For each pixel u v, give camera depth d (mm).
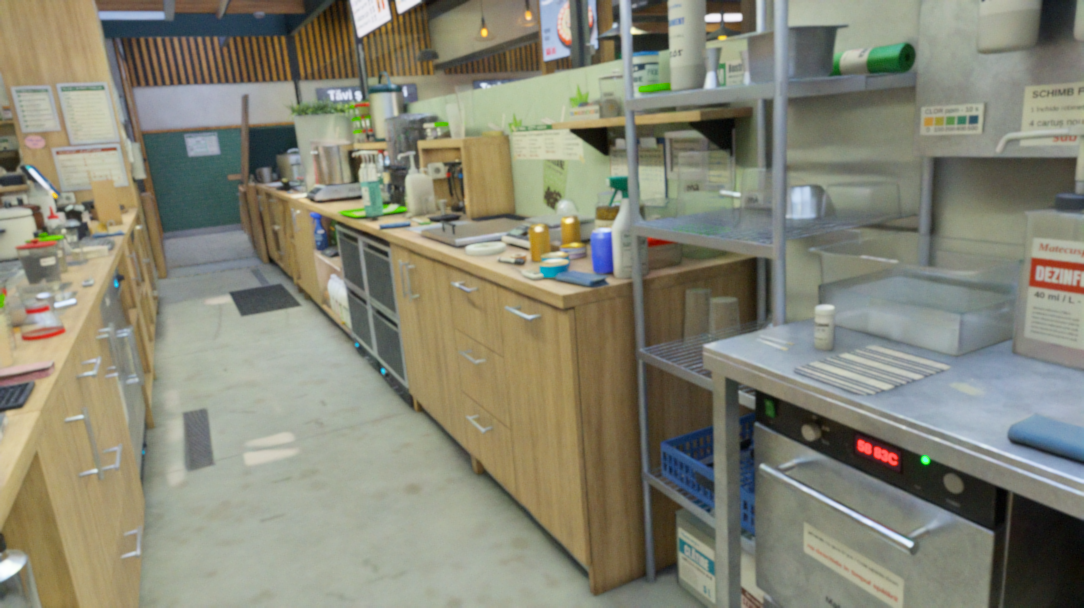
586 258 2275
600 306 1882
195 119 11174
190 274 7952
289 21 8306
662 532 2134
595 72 2716
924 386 1076
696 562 1978
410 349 3332
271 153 8688
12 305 2238
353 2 5496
